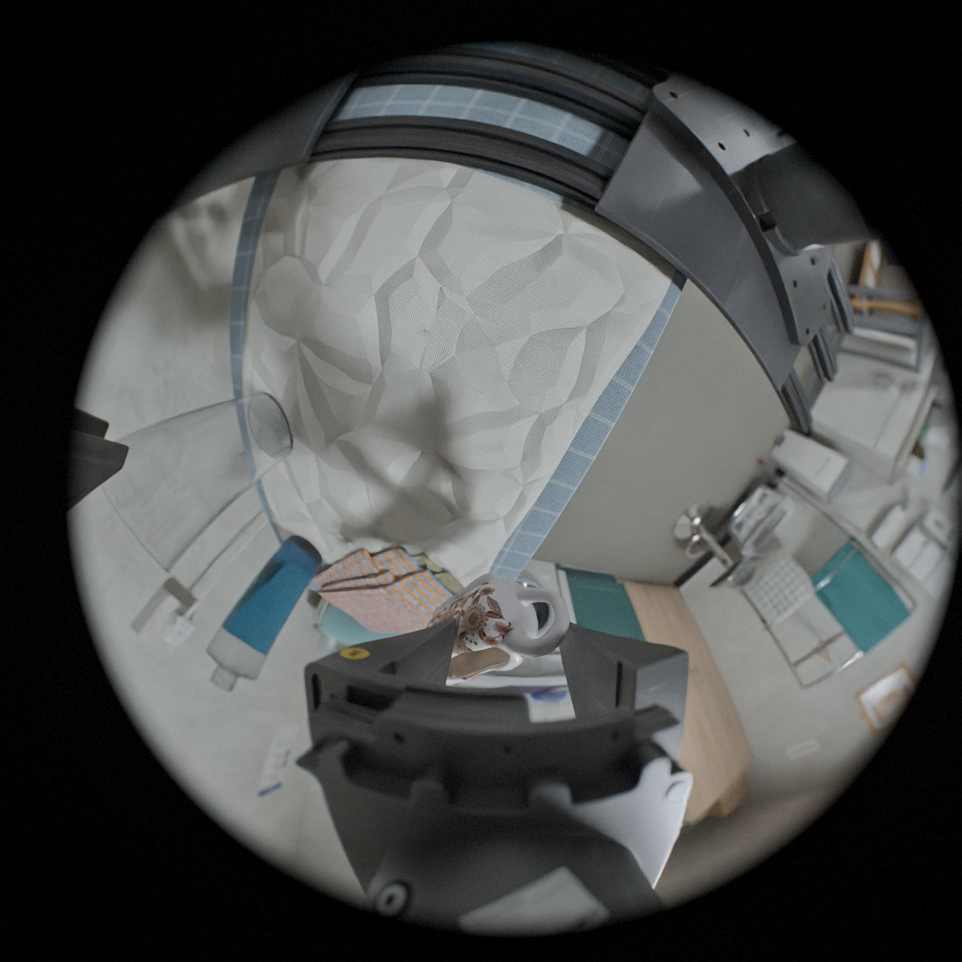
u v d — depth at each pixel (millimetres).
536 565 1543
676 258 62
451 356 117
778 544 1081
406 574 221
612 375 125
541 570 1520
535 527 198
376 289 88
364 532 199
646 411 999
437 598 239
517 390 131
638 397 959
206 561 175
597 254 82
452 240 77
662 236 57
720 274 62
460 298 98
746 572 962
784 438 978
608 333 110
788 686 544
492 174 52
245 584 276
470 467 161
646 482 1251
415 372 121
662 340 790
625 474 1214
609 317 104
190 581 134
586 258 84
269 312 77
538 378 127
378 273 83
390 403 131
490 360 120
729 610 1317
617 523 1438
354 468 157
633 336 110
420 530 197
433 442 149
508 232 76
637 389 936
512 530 198
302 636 507
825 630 492
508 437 149
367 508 181
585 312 103
